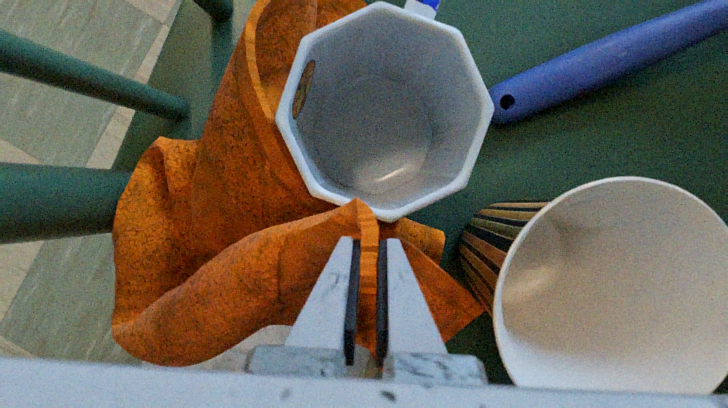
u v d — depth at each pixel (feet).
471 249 0.691
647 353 0.540
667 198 0.471
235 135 0.569
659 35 0.714
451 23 0.788
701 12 0.699
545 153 0.805
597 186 0.458
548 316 0.712
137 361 2.340
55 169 0.593
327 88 0.700
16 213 0.506
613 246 0.638
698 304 0.508
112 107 2.255
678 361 0.506
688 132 0.807
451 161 0.543
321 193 0.472
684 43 0.714
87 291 2.312
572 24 0.791
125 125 2.261
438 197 0.474
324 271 0.296
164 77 0.787
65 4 2.219
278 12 0.636
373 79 0.759
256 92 0.534
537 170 0.807
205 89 0.790
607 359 0.568
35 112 2.251
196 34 0.783
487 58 0.793
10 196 0.496
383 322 0.260
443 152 0.613
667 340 0.530
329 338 0.237
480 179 0.807
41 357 2.331
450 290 0.740
